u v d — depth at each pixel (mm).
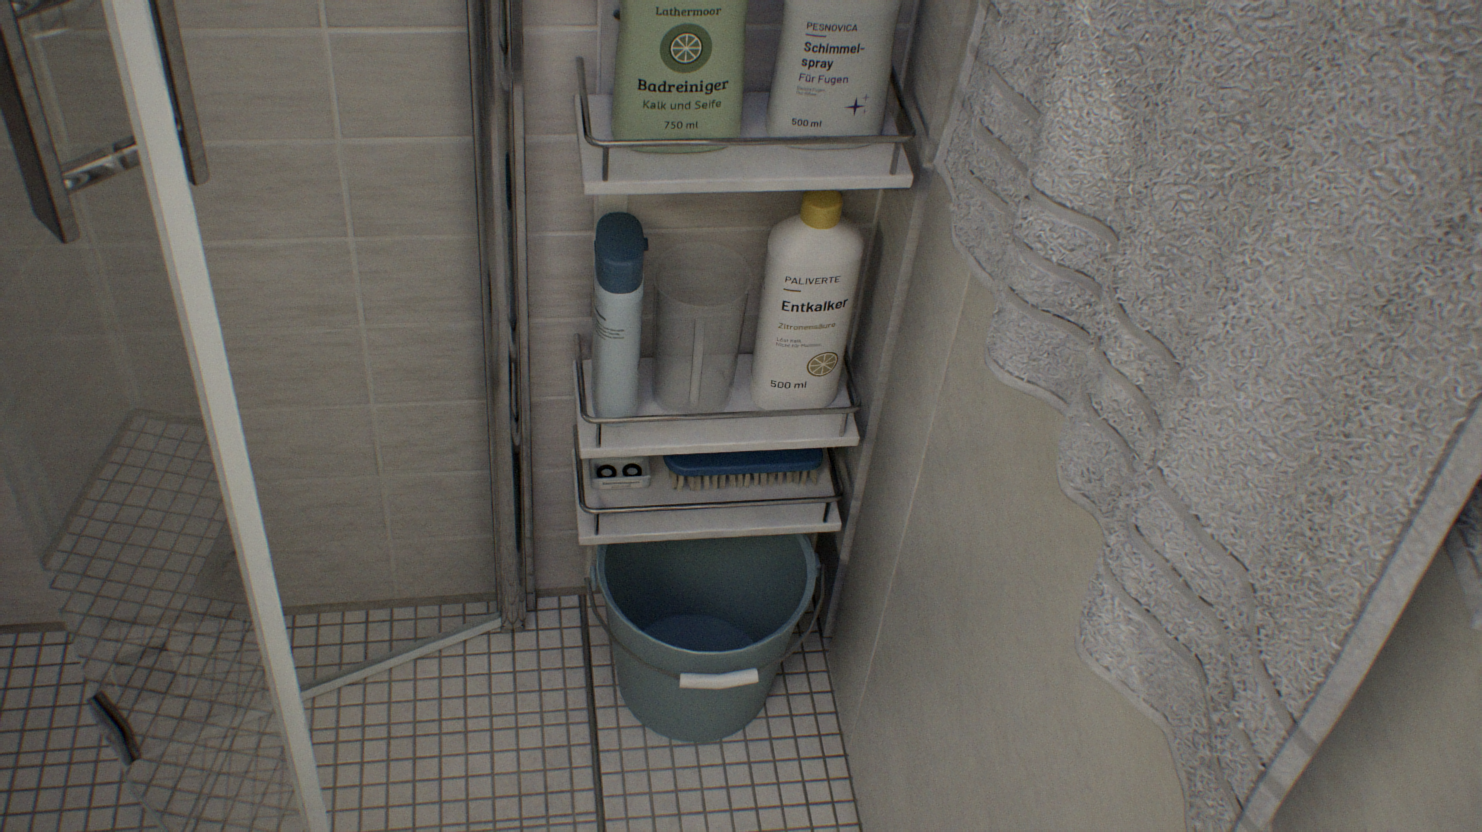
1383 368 426
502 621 1596
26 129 571
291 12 1114
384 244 1280
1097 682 870
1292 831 658
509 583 1544
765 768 1522
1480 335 383
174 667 1016
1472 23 399
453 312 1344
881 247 1323
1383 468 432
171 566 880
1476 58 401
